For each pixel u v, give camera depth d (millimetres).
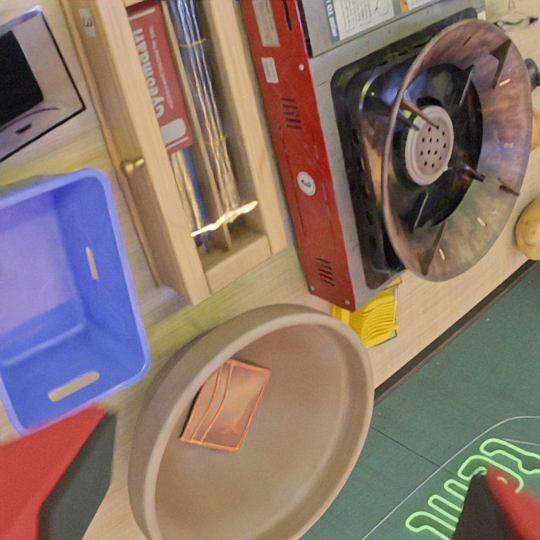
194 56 532
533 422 1662
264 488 711
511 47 657
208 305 672
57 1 481
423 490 1544
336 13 551
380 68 589
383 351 905
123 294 508
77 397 506
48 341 558
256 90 634
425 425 1734
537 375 1813
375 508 1524
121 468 655
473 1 681
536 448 1583
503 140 732
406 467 1618
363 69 593
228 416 697
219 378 683
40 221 524
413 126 628
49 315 553
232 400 695
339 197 625
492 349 1952
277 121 628
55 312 556
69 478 82
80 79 513
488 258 1032
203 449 711
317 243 684
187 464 690
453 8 661
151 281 617
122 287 504
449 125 693
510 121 722
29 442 86
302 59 555
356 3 562
